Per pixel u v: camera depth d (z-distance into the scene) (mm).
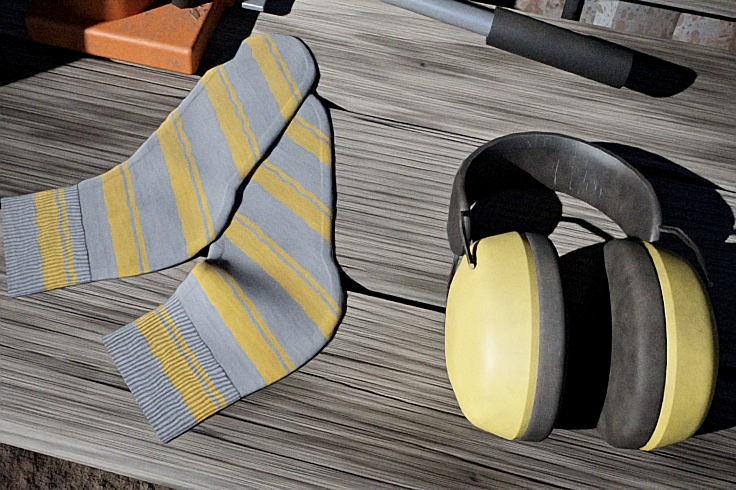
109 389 457
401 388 464
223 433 445
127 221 518
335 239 519
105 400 453
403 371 470
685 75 613
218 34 620
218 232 514
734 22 757
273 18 632
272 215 525
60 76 590
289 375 466
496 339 394
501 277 404
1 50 603
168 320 479
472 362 402
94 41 591
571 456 445
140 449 439
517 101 592
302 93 583
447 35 629
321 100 593
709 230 534
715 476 442
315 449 442
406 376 468
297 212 527
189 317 479
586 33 636
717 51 629
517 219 533
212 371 463
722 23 760
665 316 394
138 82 589
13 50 603
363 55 613
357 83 597
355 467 437
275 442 443
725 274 515
